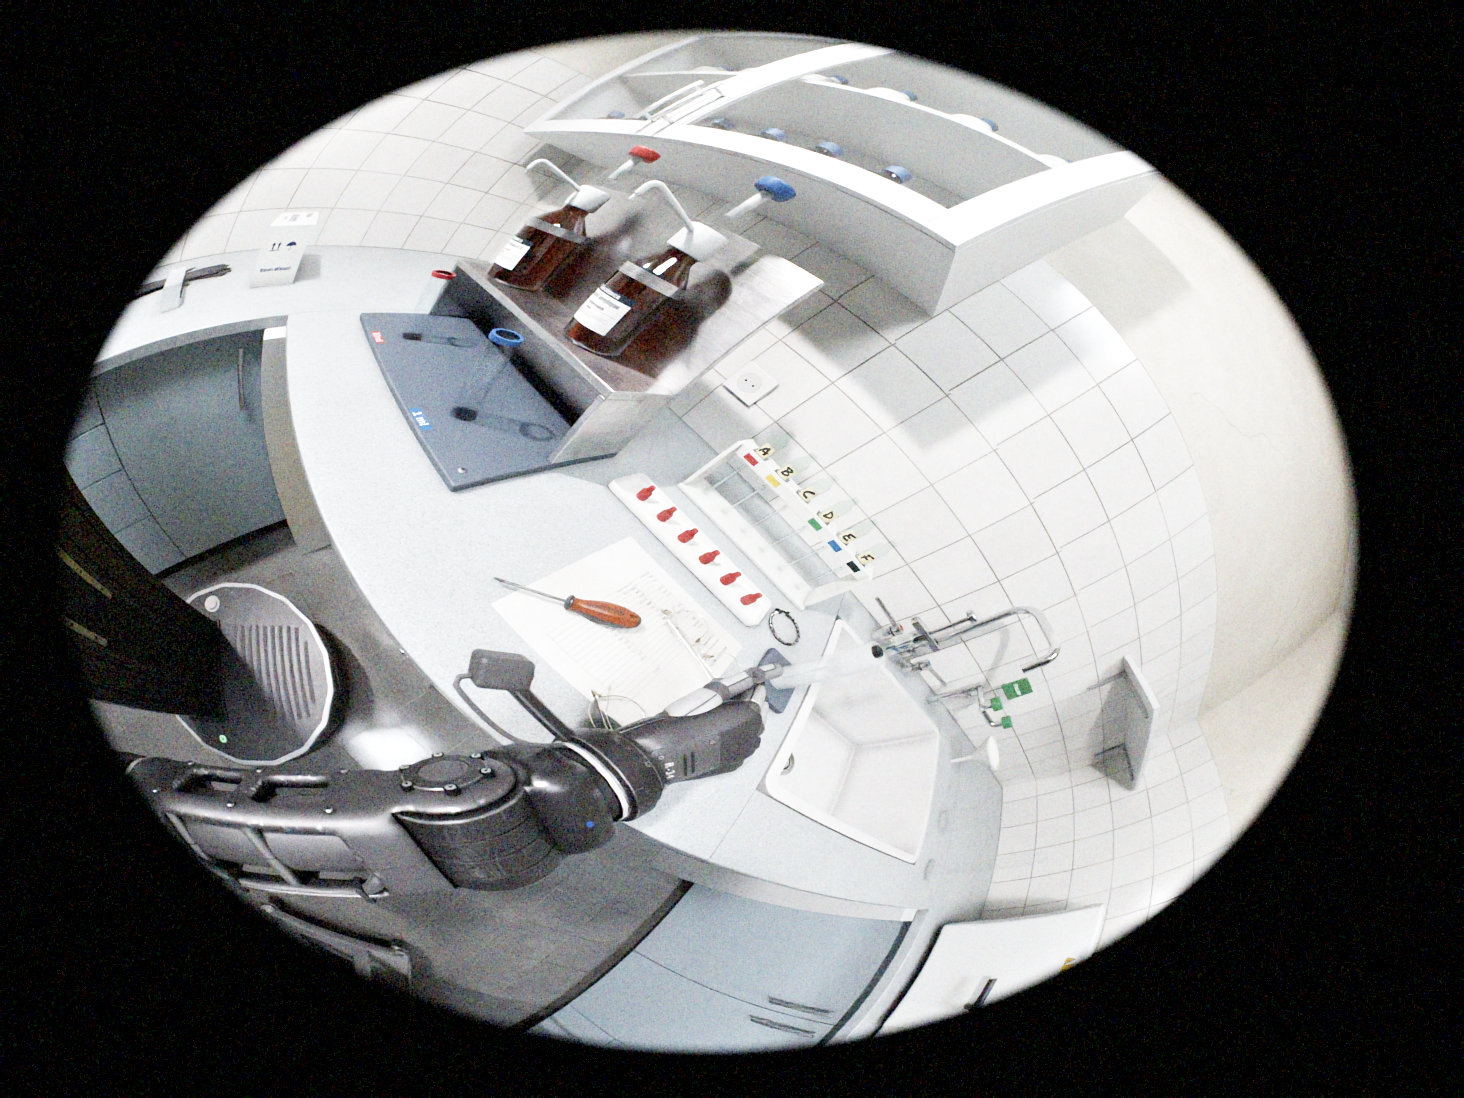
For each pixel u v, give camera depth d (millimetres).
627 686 307
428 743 653
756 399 664
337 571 744
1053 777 672
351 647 666
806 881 224
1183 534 333
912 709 663
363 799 53
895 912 239
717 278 318
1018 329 382
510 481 363
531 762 111
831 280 487
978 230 160
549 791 95
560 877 530
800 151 157
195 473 228
